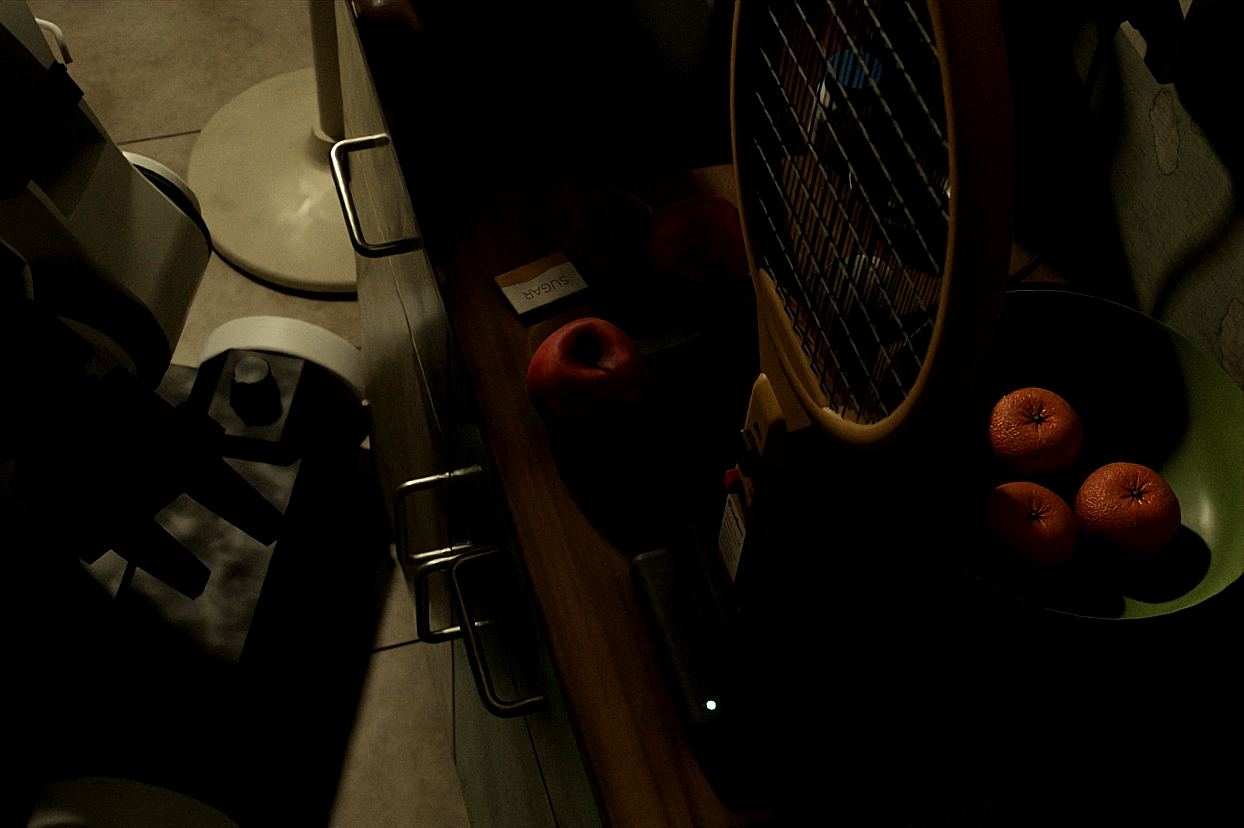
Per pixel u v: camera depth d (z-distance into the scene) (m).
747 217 0.785
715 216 1.083
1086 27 1.153
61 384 0.907
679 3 1.292
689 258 1.082
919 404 0.636
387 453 1.725
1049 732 0.968
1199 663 1.001
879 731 0.961
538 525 1.025
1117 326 1.065
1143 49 1.032
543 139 1.199
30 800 1.643
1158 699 0.985
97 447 0.921
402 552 1.420
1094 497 1.005
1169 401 1.064
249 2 2.422
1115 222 1.167
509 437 1.061
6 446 0.903
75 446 0.921
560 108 1.218
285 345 1.821
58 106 1.253
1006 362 1.083
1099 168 1.173
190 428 0.933
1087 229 1.204
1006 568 0.985
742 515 0.865
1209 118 1.040
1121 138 1.139
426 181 1.182
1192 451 1.052
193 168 2.193
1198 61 1.016
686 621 0.969
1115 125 1.143
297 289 2.124
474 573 1.268
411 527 1.641
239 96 2.275
